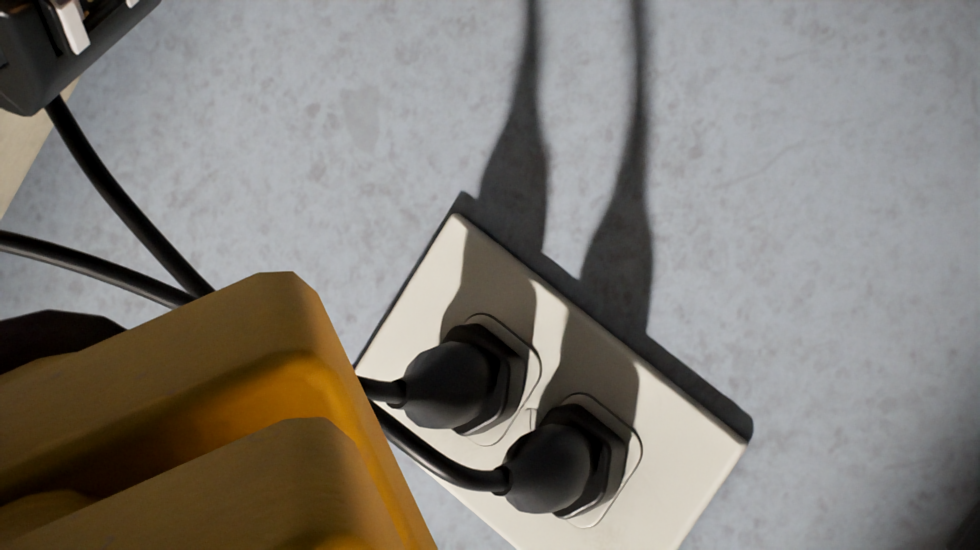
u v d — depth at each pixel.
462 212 0.725
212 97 0.763
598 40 0.703
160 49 0.771
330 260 0.746
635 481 0.698
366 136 0.739
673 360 0.697
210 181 0.765
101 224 0.784
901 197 0.665
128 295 0.781
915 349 0.664
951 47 0.657
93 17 0.564
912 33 0.661
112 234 0.782
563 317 0.706
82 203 0.787
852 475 0.674
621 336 0.704
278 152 0.753
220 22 0.761
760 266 0.684
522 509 0.677
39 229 0.795
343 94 0.742
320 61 0.745
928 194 0.661
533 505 0.673
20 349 0.068
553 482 0.670
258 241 0.758
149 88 0.774
